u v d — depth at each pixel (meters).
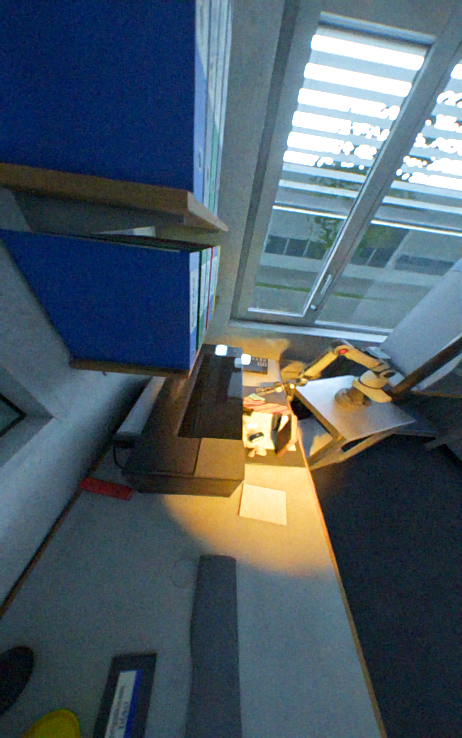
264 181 0.942
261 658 0.404
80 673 0.368
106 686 0.355
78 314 0.400
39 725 0.325
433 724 0.692
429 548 1.122
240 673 0.387
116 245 0.304
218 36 0.263
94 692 0.355
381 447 1.683
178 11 0.179
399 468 1.532
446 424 1.708
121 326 0.417
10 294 0.343
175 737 0.331
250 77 0.662
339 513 1.219
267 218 1.047
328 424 0.935
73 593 0.445
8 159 0.251
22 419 0.462
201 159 0.276
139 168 0.254
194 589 0.471
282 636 0.429
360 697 0.380
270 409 0.984
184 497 0.632
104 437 0.734
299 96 0.763
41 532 0.506
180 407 0.654
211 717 0.344
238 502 0.638
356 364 1.520
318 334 1.436
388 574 1.009
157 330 0.421
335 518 1.193
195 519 0.587
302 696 0.374
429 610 0.920
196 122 0.231
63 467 0.545
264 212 1.029
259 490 0.671
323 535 0.590
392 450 1.670
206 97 0.257
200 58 0.209
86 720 0.334
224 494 0.602
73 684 0.359
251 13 0.583
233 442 0.556
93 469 0.671
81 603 0.435
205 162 0.302
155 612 0.436
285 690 0.377
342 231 1.104
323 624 0.449
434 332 1.048
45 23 0.185
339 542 1.097
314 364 0.850
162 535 0.547
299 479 0.724
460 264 0.980
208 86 0.252
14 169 0.231
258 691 0.374
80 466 0.620
